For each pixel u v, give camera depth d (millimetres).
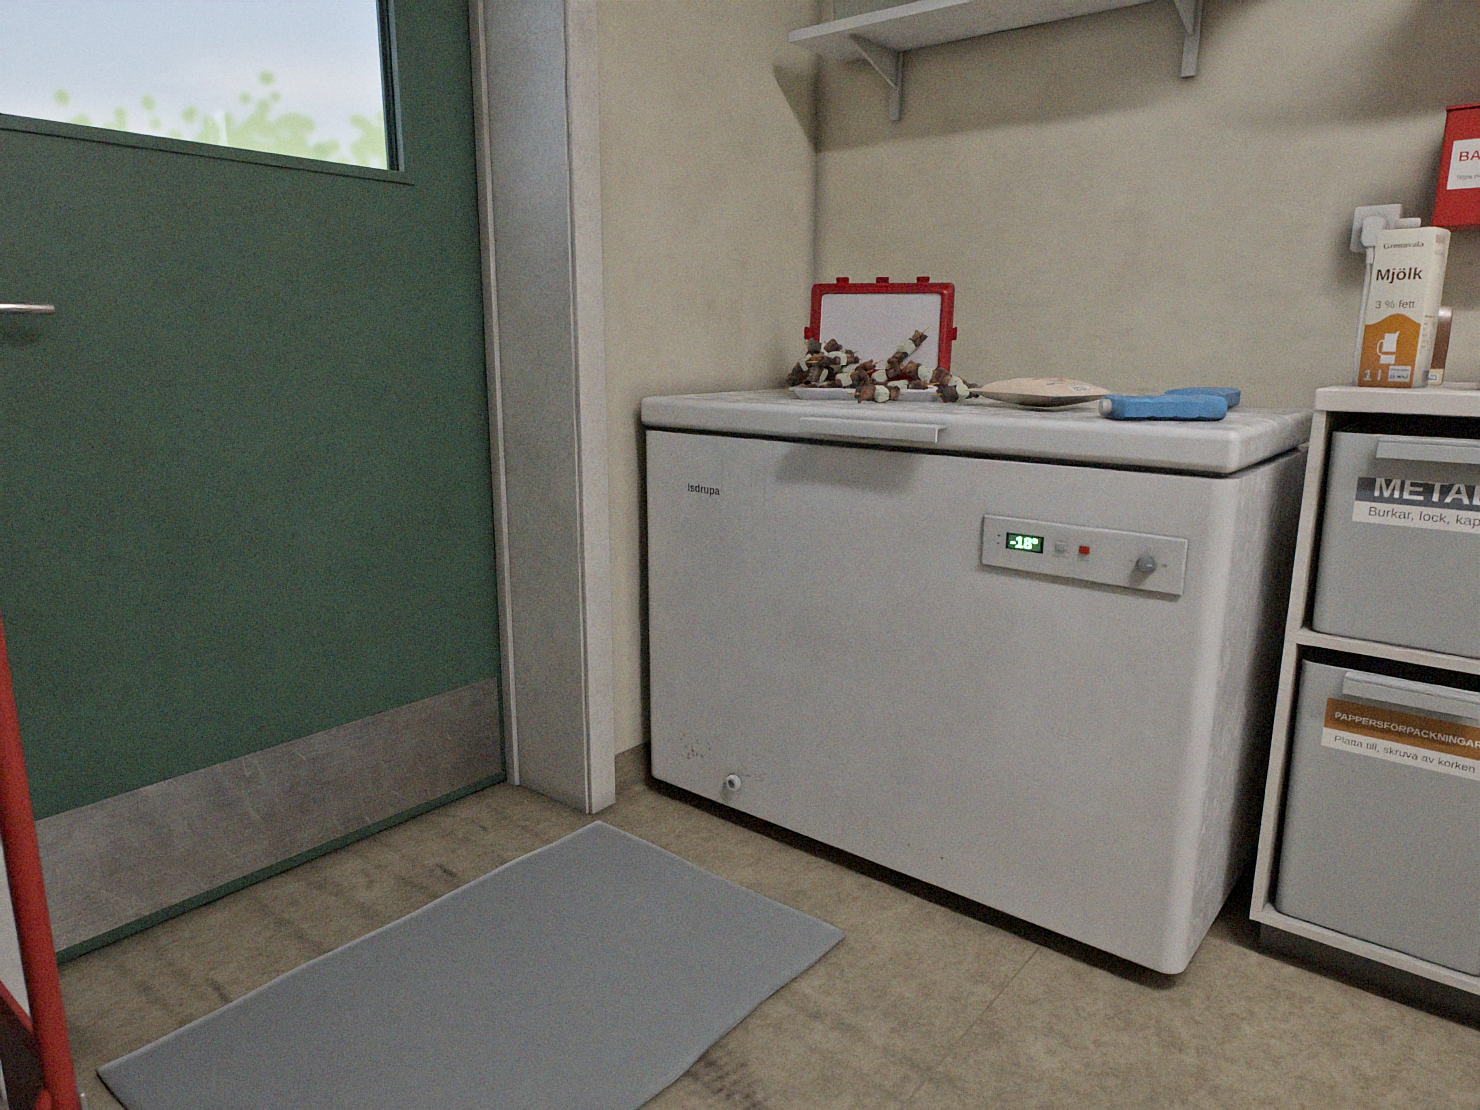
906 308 2044
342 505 1794
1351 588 1409
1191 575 1351
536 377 1917
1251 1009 1455
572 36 1729
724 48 2051
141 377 1510
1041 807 1549
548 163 1800
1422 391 1322
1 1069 1258
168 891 1646
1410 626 1372
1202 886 1491
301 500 1733
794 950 1572
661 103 1935
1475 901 1376
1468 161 1497
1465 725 1346
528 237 1867
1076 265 2003
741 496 1833
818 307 2080
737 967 1529
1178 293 1890
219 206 1563
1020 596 1514
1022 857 1585
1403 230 1381
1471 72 1567
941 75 2117
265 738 1742
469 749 2093
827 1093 1289
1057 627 1485
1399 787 1410
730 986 1484
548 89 1770
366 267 1768
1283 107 1734
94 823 1544
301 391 1707
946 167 2143
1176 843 1424
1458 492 1310
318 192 1682
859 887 1773
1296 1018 1436
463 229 1911
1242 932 1644
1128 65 1881
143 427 1522
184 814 1649
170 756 1620
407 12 1762
